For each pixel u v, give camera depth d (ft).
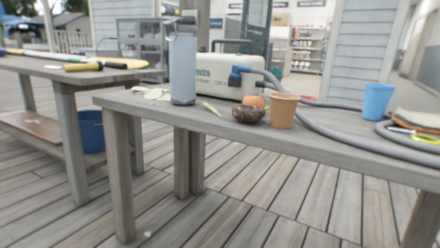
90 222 3.678
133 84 4.436
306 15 26.816
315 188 4.879
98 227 3.569
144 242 3.384
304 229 3.743
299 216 4.036
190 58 2.276
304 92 15.709
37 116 6.101
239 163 5.767
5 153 5.661
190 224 3.735
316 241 3.522
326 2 25.522
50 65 4.130
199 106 2.441
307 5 26.460
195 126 2.047
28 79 6.681
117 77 3.420
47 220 3.657
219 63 2.610
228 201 4.340
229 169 5.464
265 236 3.567
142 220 3.761
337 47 11.532
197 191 4.425
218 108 2.401
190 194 4.483
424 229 2.525
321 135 1.791
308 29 26.997
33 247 3.191
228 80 2.455
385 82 10.864
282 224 3.829
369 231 3.767
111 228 3.563
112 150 2.864
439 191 1.305
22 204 3.980
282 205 4.299
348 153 1.499
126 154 2.974
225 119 2.058
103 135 4.477
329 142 1.662
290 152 1.677
